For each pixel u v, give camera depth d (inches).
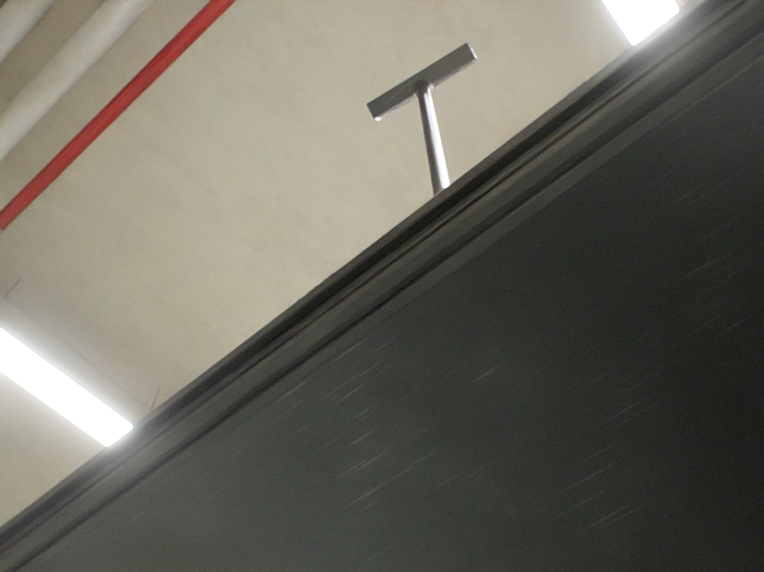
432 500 31.55
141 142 126.60
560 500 31.61
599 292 26.41
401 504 31.65
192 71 120.63
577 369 28.12
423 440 29.84
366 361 27.85
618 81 22.62
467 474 30.80
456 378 28.28
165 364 150.16
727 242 25.44
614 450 30.20
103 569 33.57
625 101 21.56
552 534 32.66
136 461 28.48
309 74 121.03
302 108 123.86
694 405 29.05
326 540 32.73
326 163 128.78
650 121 21.87
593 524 32.36
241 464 30.42
